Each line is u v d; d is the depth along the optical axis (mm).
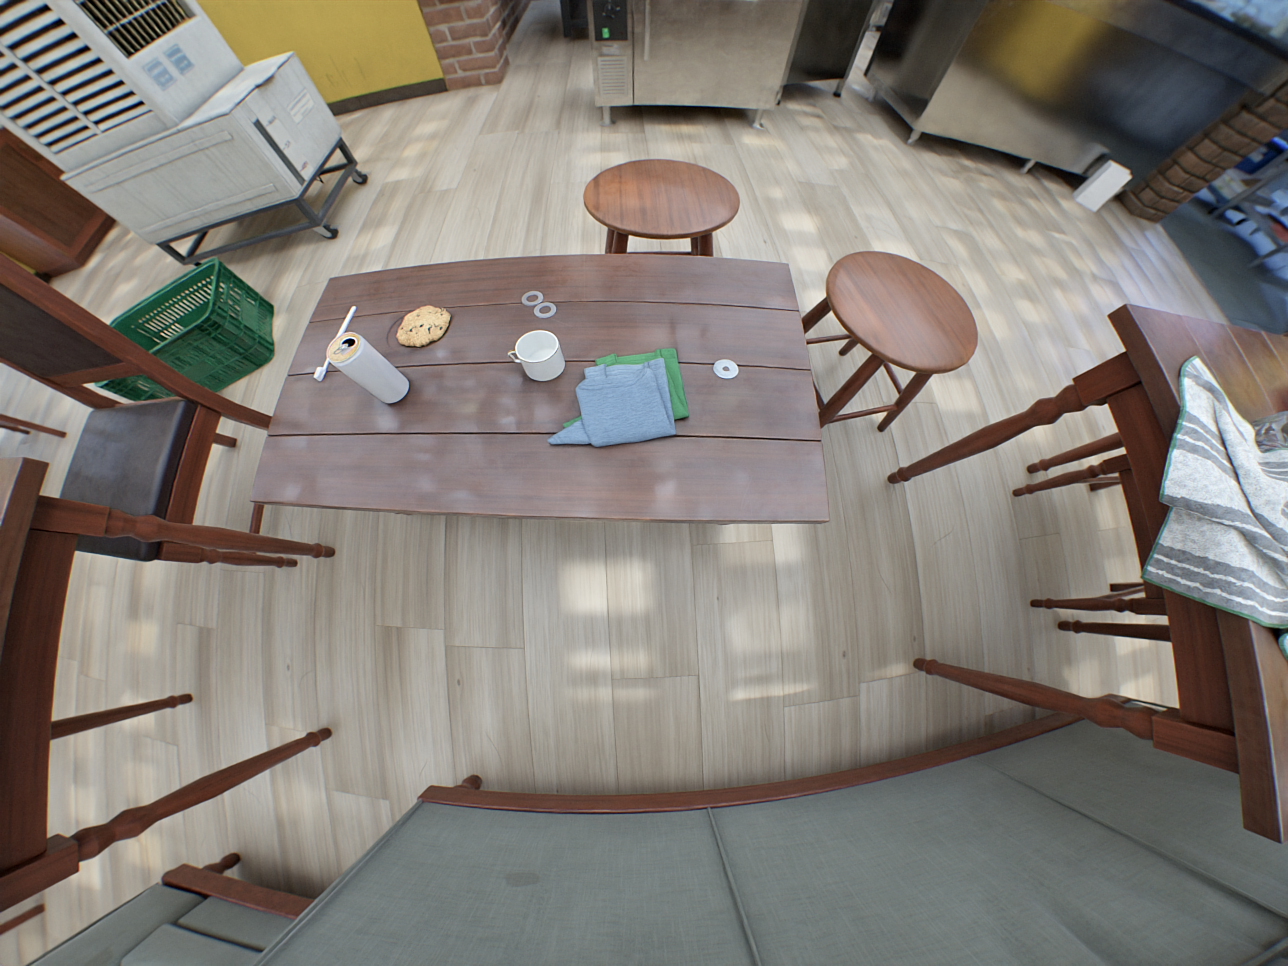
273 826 732
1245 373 307
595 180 754
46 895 562
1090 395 432
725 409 601
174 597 917
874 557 976
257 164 889
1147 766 424
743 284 673
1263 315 1380
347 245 1314
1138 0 659
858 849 452
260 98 782
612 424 570
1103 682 842
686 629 931
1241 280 1472
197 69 679
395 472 573
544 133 1523
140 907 424
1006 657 885
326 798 773
